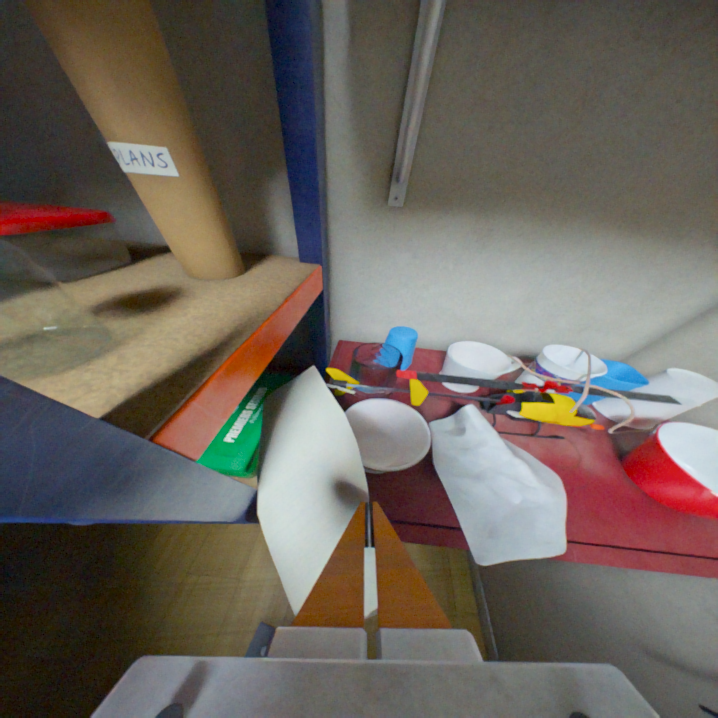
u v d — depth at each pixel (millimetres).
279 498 217
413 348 398
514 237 313
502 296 389
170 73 152
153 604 739
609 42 188
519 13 181
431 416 350
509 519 237
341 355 458
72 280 225
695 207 269
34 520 66
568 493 272
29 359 134
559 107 218
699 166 241
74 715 582
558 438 327
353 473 189
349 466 196
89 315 176
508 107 221
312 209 273
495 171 259
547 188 267
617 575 428
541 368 334
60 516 71
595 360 328
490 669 53
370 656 688
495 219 298
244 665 54
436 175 267
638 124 221
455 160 255
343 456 204
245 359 166
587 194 268
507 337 465
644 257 318
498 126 231
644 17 178
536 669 53
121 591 756
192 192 191
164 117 157
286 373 605
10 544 828
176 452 117
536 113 222
